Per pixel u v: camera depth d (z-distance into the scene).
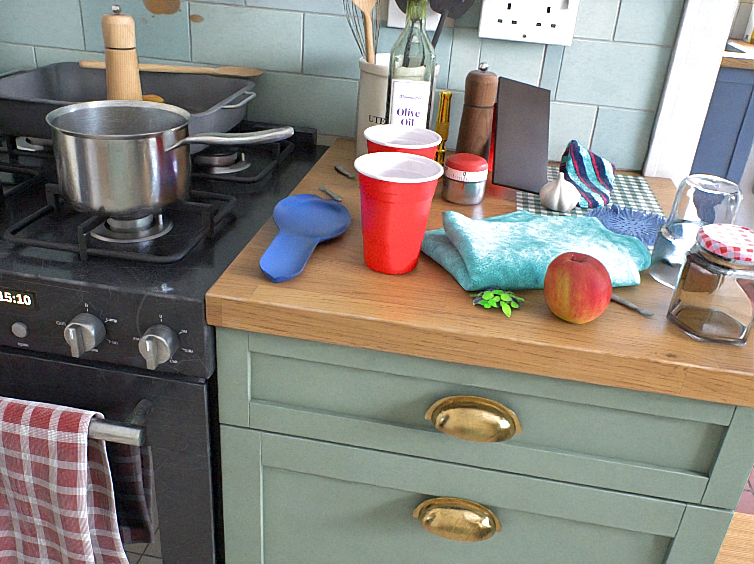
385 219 0.748
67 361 0.789
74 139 0.757
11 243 0.812
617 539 0.804
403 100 0.940
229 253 0.829
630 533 0.797
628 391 0.708
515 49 1.145
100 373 0.784
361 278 0.773
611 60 1.128
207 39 1.223
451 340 0.693
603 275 0.687
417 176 0.799
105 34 1.038
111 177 0.772
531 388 0.726
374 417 0.786
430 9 1.131
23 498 0.798
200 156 1.089
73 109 0.847
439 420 0.742
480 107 1.026
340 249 0.837
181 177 0.827
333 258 0.813
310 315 0.708
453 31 1.150
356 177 1.075
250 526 0.885
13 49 1.292
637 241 0.837
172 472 0.833
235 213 0.939
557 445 0.761
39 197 0.941
